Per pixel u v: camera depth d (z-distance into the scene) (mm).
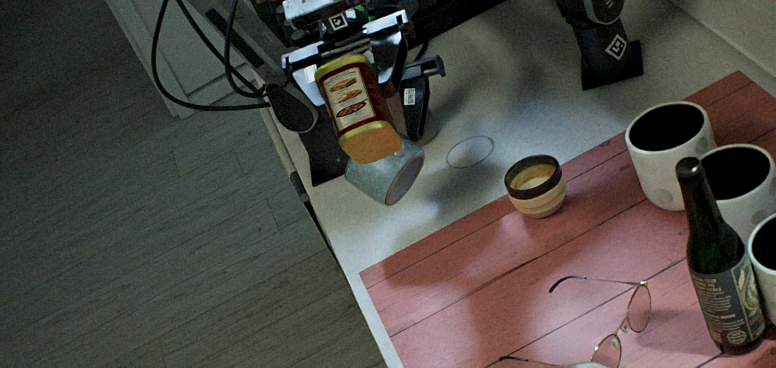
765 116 1509
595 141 1612
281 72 1710
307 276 3234
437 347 1417
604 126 1630
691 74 1645
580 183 1553
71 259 3805
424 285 1517
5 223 4193
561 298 1399
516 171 1540
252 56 1701
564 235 1485
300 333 3055
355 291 1563
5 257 3996
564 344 1339
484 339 1396
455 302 1468
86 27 5395
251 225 3540
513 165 1535
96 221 3934
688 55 1684
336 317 3049
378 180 1500
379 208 1688
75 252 3830
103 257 3735
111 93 4696
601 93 1695
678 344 1270
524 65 1834
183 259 3542
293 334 3063
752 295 1181
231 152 3932
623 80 1699
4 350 3544
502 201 1589
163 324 3323
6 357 3509
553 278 1432
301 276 3244
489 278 1478
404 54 1321
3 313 3714
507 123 1729
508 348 1369
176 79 4190
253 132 3978
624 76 1697
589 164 1577
